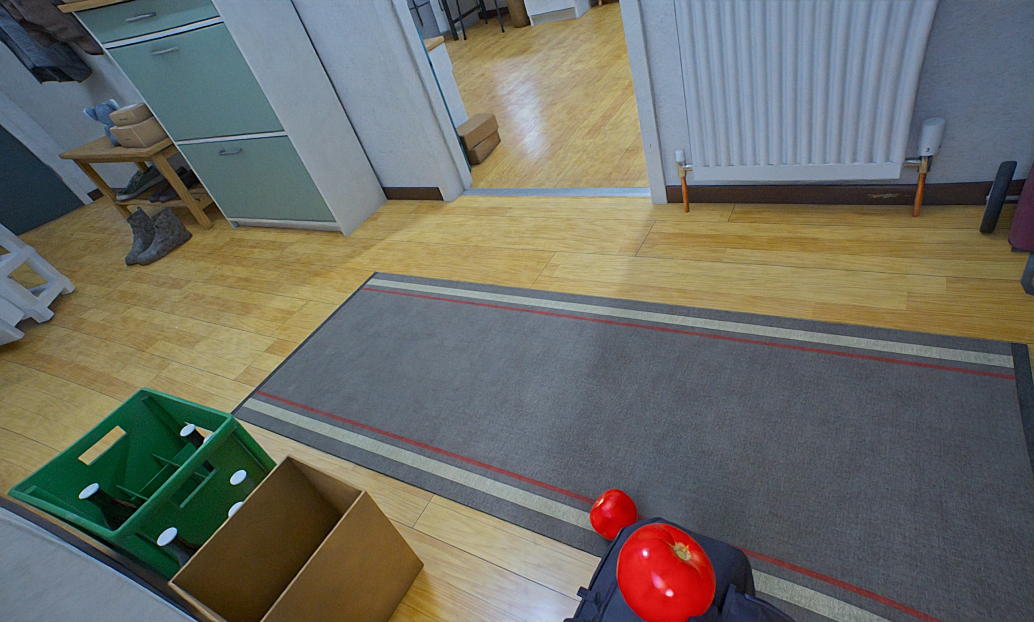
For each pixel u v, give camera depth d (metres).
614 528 0.969
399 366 1.580
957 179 1.421
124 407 1.343
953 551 0.868
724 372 1.239
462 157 2.345
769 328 1.299
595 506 1.015
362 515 0.942
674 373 1.276
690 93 1.490
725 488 1.034
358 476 1.316
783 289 1.391
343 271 2.127
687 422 1.166
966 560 0.857
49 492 1.250
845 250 1.435
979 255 1.300
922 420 1.028
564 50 3.577
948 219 1.417
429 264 1.984
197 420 1.324
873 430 1.039
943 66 1.292
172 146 2.722
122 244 3.119
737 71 1.403
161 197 2.946
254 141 2.229
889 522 0.914
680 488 1.059
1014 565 0.847
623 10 1.509
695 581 0.473
